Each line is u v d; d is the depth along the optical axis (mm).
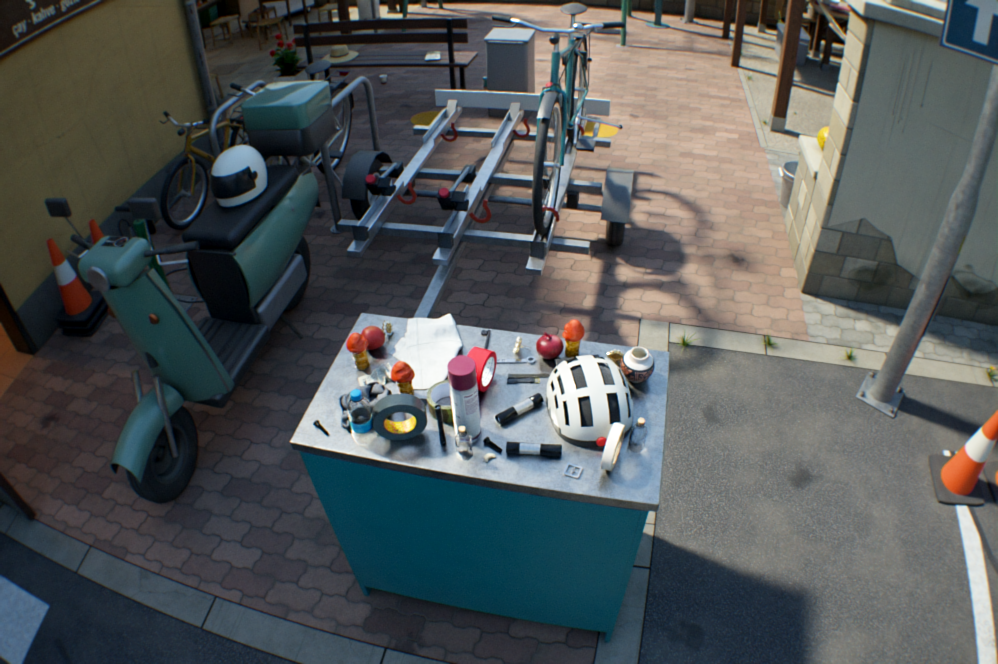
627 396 1674
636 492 1463
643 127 5019
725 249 3728
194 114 4394
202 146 4570
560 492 1479
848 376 2934
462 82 5420
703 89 5732
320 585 2232
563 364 1637
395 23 4901
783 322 3238
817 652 1946
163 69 3905
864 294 3309
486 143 4815
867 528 2303
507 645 2062
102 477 2567
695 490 2507
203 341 2344
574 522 1556
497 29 4921
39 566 2188
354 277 3599
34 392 2968
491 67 4884
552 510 1539
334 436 1606
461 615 2150
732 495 2478
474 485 1534
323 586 2229
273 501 2507
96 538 2325
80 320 3213
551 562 1722
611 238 3602
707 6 7855
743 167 4521
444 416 1619
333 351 3157
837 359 3023
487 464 1536
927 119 2533
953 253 2169
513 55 4776
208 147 4650
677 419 2785
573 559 1687
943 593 2032
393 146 4840
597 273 3566
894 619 1991
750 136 4943
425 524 1721
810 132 5073
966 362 2968
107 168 3598
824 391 2869
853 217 3011
